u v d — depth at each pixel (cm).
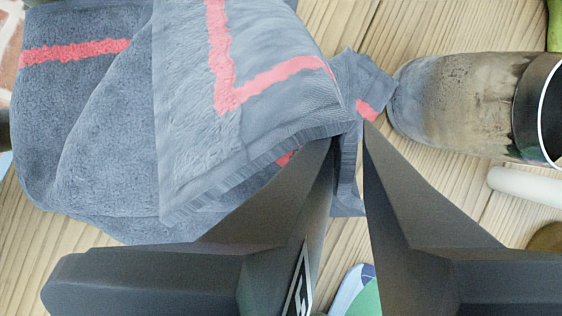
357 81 30.5
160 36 18.9
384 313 10.0
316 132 10.9
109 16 24.5
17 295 25.9
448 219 7.8
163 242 26.6
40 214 25.7
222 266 5.4
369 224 11.2
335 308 34.6
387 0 31.5
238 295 5.2
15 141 23.1
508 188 36.3
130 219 26.2
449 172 36.7
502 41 36.4
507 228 40.9
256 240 7.7
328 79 12.1
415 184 9.0
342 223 33.7
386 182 9.1
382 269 9.9
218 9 19.3
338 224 33.5
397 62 32.8
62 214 26.1
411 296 7.3
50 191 22.8
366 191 11.3
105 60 24.7
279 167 27.1
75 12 23.8
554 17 36.4
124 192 24.0
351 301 35.1
